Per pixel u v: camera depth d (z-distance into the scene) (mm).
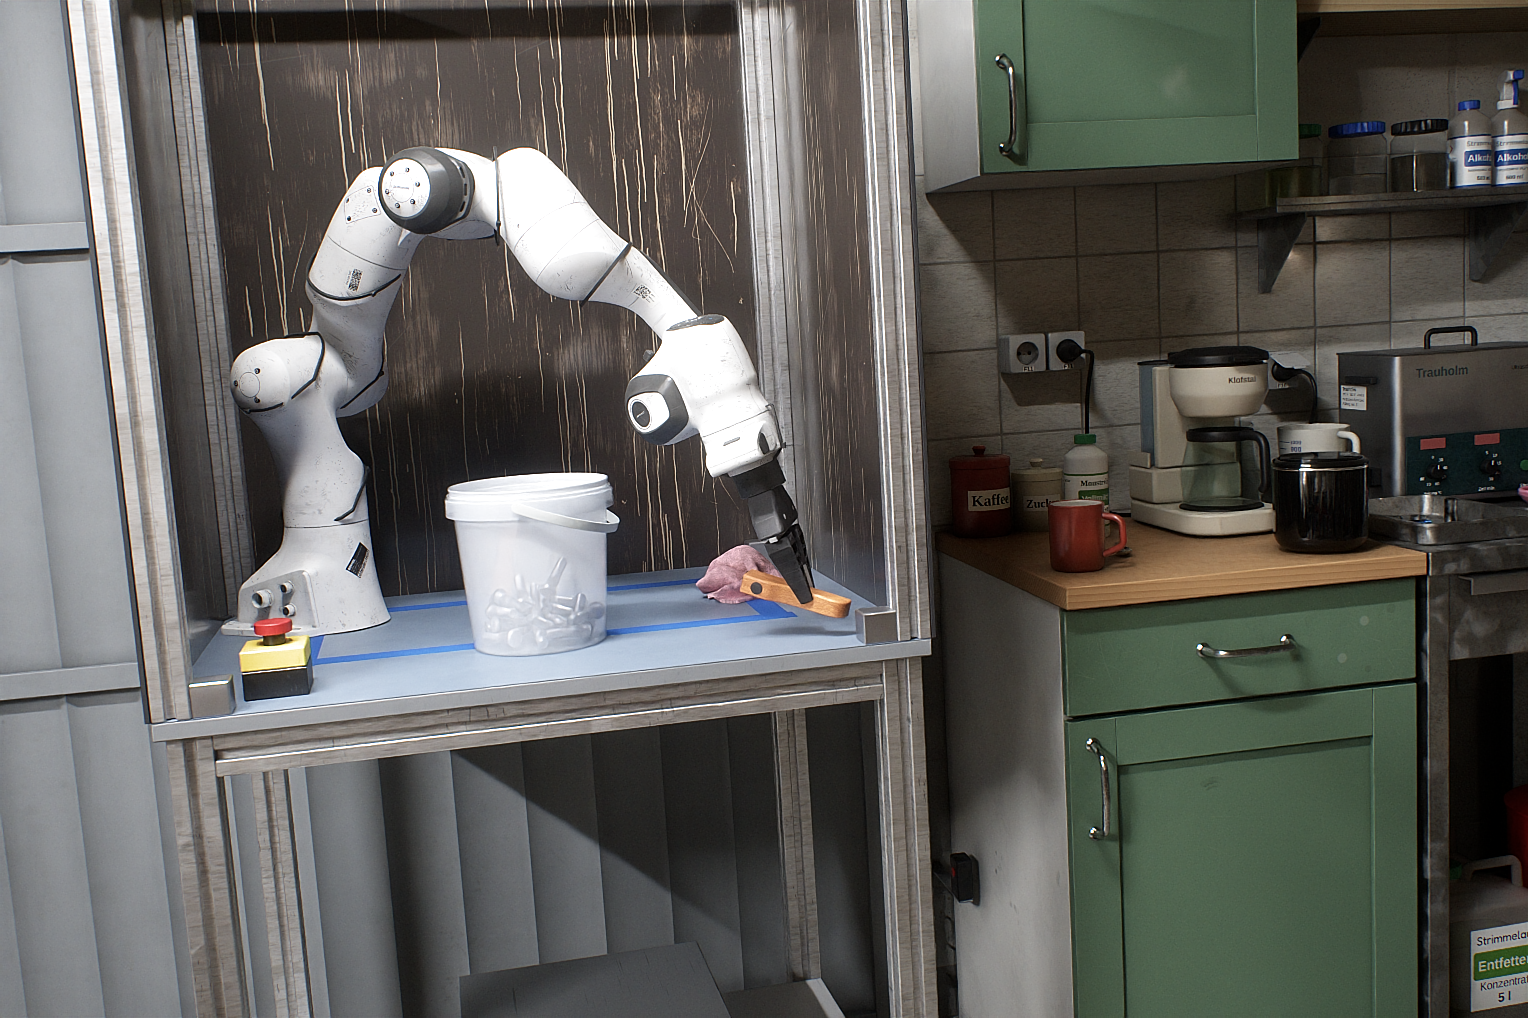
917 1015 1787
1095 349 2624
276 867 2185
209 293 2090
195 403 2014
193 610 1852
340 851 2457
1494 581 2123
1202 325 2656
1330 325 2703
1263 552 2191
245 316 2133
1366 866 2180
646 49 2214
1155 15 2262
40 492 2298
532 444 2243
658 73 2222
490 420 2225
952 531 2586
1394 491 2474
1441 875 2196
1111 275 2613
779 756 2325
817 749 2590
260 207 2121
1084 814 2078
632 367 2263
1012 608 2242
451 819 2481
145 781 2386
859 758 2597
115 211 1483
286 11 2100
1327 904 2175
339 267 1880
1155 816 2107
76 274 2281
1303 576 2076
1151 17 2261
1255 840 2141
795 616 1887
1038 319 2598
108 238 1476
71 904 2387
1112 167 2269
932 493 2599
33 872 2371
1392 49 2663
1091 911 2097
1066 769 2079
